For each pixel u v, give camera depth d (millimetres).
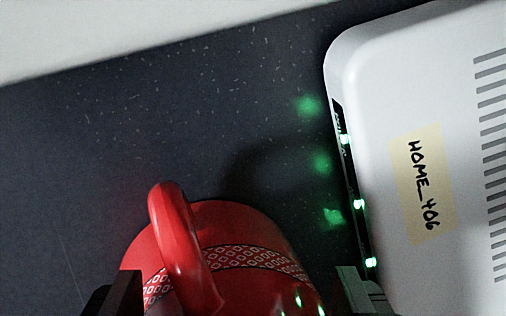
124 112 245
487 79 236
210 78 247
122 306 177
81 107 240
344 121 239
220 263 219
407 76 228
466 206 257
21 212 251
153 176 258
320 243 289
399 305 269
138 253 251
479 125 243
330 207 283
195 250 189
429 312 275
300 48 251
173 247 188
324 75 247
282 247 247
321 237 288
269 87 254
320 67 256
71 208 255
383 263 260
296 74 255
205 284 189
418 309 273
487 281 275
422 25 225
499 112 243
